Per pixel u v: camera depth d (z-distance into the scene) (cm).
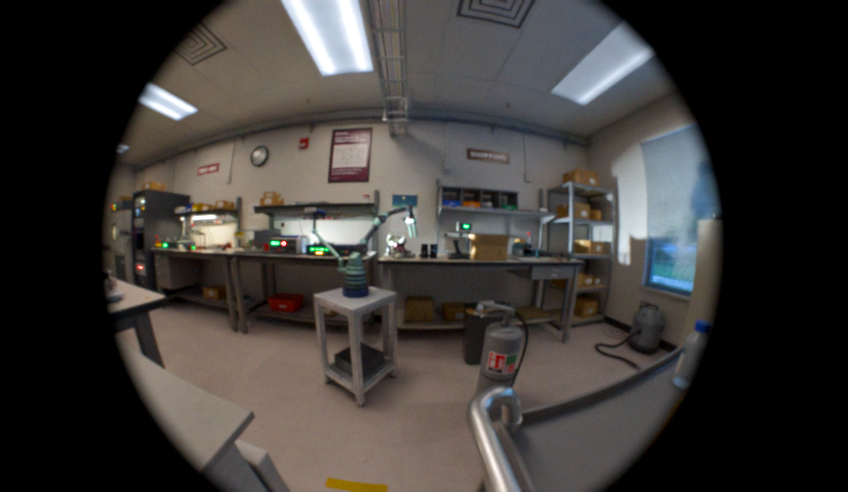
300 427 78.9
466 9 84.2
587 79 120.1
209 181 219.0
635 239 160.0
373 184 225.5
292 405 93.5
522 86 157.0
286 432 73.2
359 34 108.5
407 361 156.6
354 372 100.7
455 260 160.5
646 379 18.9
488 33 103.0
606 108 148.8
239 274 162.1
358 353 100.8
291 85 157.5
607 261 202.4
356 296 115.6
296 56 120.8
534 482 10.8
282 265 229.3
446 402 108.8
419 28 105.1
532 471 12.1
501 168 226.6
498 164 226.3
